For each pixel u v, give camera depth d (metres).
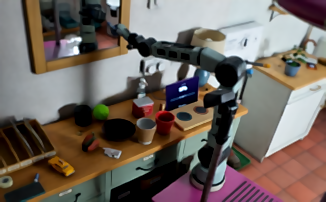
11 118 1.748
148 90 2.239
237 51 2.417
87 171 1.644
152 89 2.257
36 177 1.564
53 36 1.619
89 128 1.891
